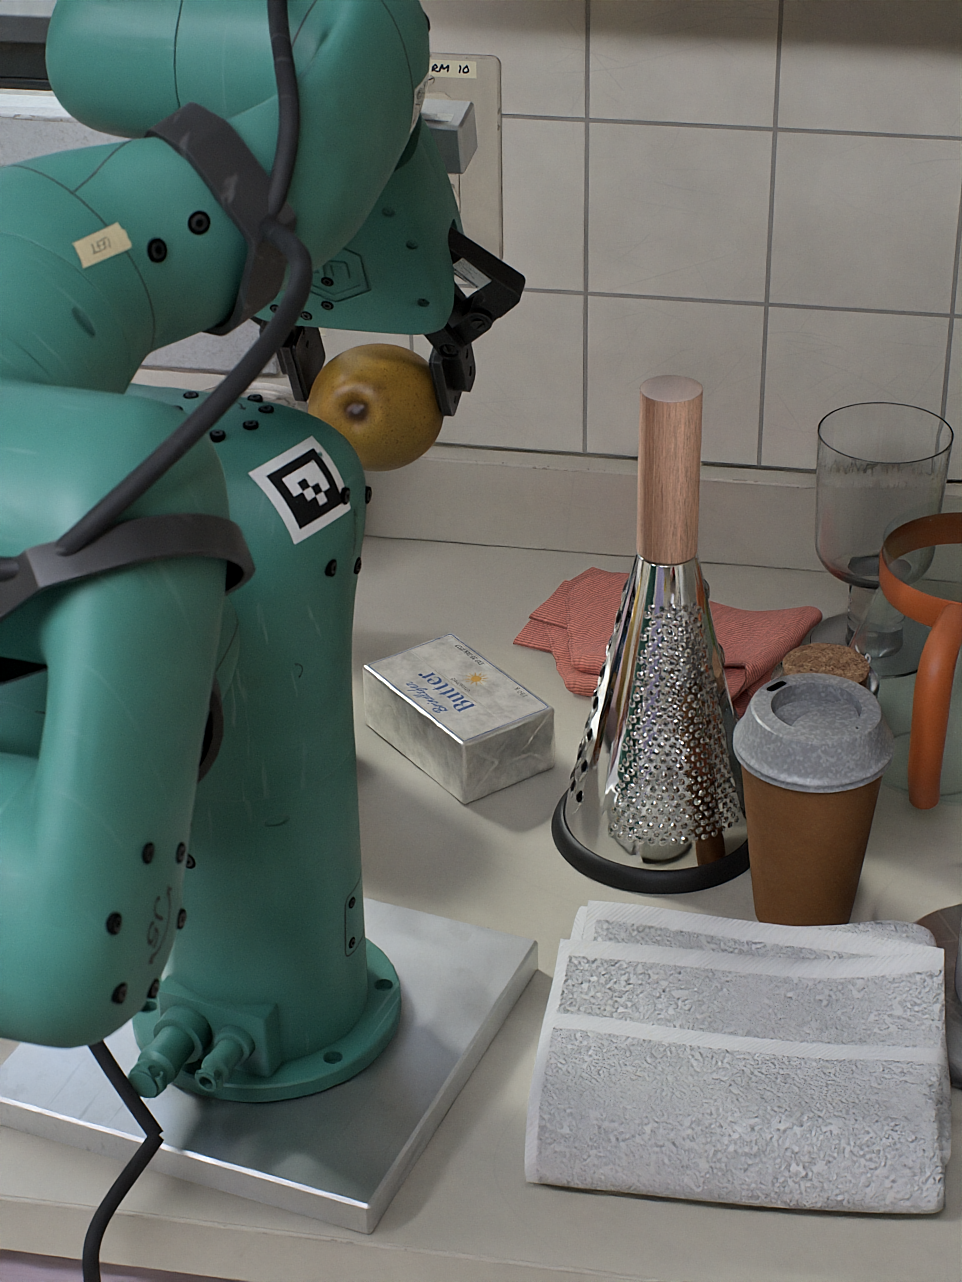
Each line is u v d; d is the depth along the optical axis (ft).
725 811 4.203
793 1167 3.484
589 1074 3.636
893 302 4.819
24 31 15.132
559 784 4.476
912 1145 3.493
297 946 3.619
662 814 4.161
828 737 3.858
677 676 4.084
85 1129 3.666
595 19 4.638
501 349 5.028
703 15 4.596
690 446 3.919
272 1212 3.583
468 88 4.747
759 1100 3.565
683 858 4.191
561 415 5.080
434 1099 3.692
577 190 4.821
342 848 3.607
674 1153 3.502
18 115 5.279
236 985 3.639
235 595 3.269
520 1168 3.651
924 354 4.864
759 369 4.945
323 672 3.418
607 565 5.137
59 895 2.356
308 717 3.434
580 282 4.920
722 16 4.591
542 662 4.824
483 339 5.024
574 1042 3.711
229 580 2.606
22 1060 3.779
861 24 4.551
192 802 2.543
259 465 3.248
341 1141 3.619
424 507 5.190
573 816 4.280
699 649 4.083
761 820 3.970
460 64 4.724
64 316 2.617
